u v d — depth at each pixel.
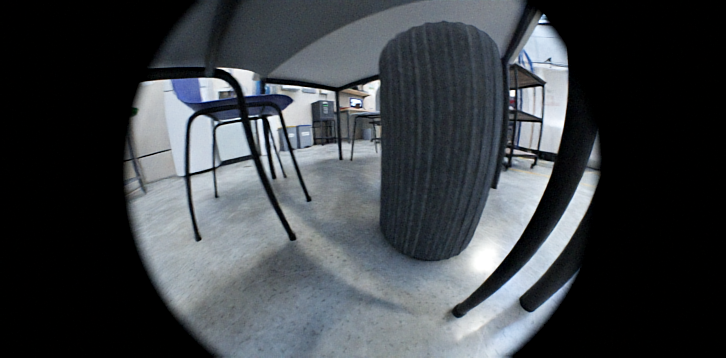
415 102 0.198
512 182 0.616
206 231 0.310
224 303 0.134
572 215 0.213
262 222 0.413
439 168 0.206
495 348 0.063
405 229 0.274
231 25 0.071
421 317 0.152
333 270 0.263
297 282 0.224
